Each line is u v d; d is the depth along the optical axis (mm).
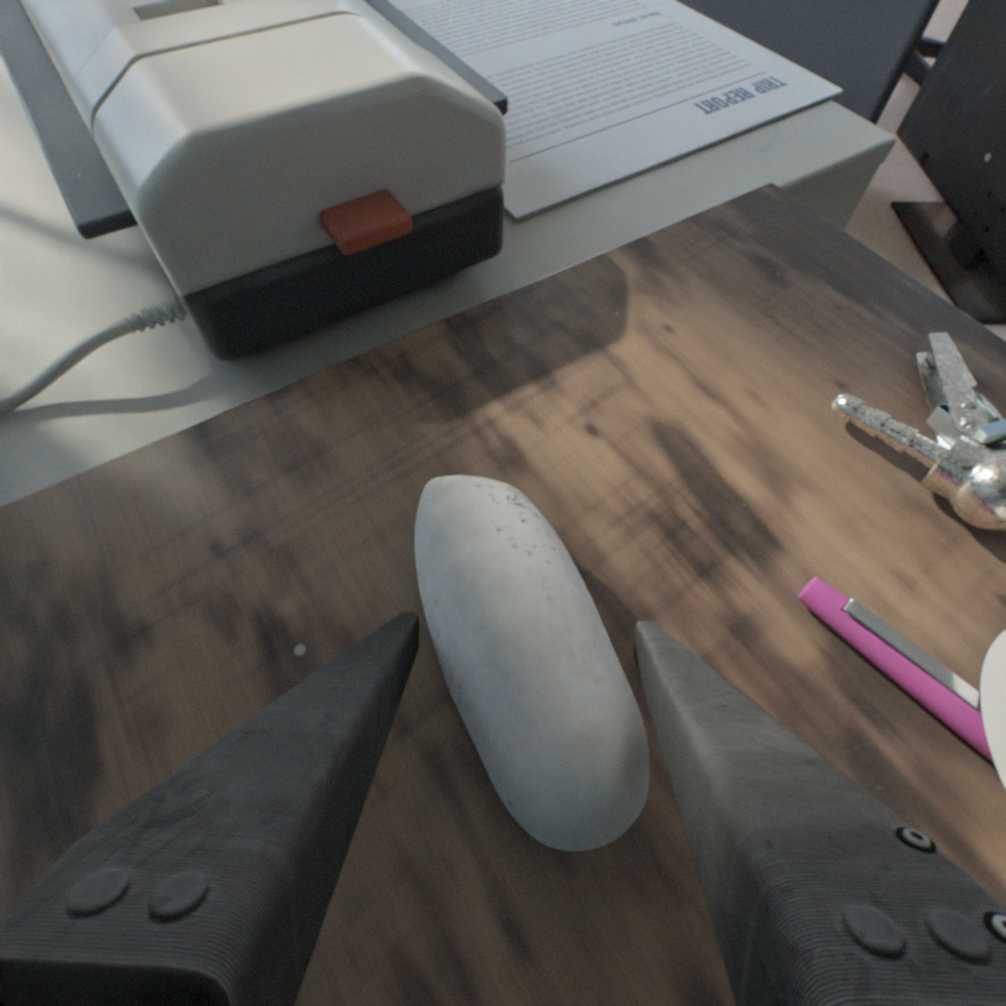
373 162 176
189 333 213
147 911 51
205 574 144
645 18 362
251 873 55
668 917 111
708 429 172
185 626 137
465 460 163
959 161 1377
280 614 139
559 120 295
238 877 55
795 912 53
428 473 161
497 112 189
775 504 159
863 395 181
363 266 200
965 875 57
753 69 330
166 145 149
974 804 122
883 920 51
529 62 326
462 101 179
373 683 93
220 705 128
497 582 111
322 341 213
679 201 265
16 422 190
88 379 201
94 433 189
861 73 864
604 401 176
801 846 60
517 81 314
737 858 63
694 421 173
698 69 328
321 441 165
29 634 135
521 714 102
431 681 132
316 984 104
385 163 178
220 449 163
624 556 150
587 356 186
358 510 154
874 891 55
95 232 193
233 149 152
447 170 191
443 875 113
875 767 125
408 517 154
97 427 190
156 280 227
